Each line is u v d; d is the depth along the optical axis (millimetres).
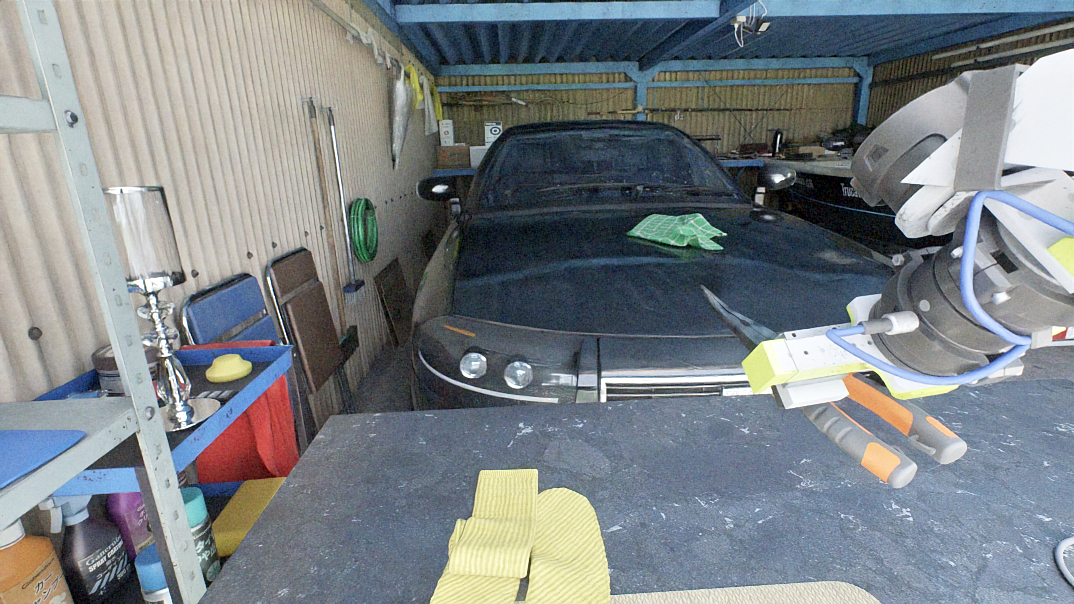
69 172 572
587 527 553
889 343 285
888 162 253
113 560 968
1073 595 459
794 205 6817
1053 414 763
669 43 5228
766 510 578
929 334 259
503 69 6395
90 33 1146
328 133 2600
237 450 1272
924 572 488
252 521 1067
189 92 1481
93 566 930
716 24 4201
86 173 561
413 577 500
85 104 1126
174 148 1403
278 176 2036
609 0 3868
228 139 1692
